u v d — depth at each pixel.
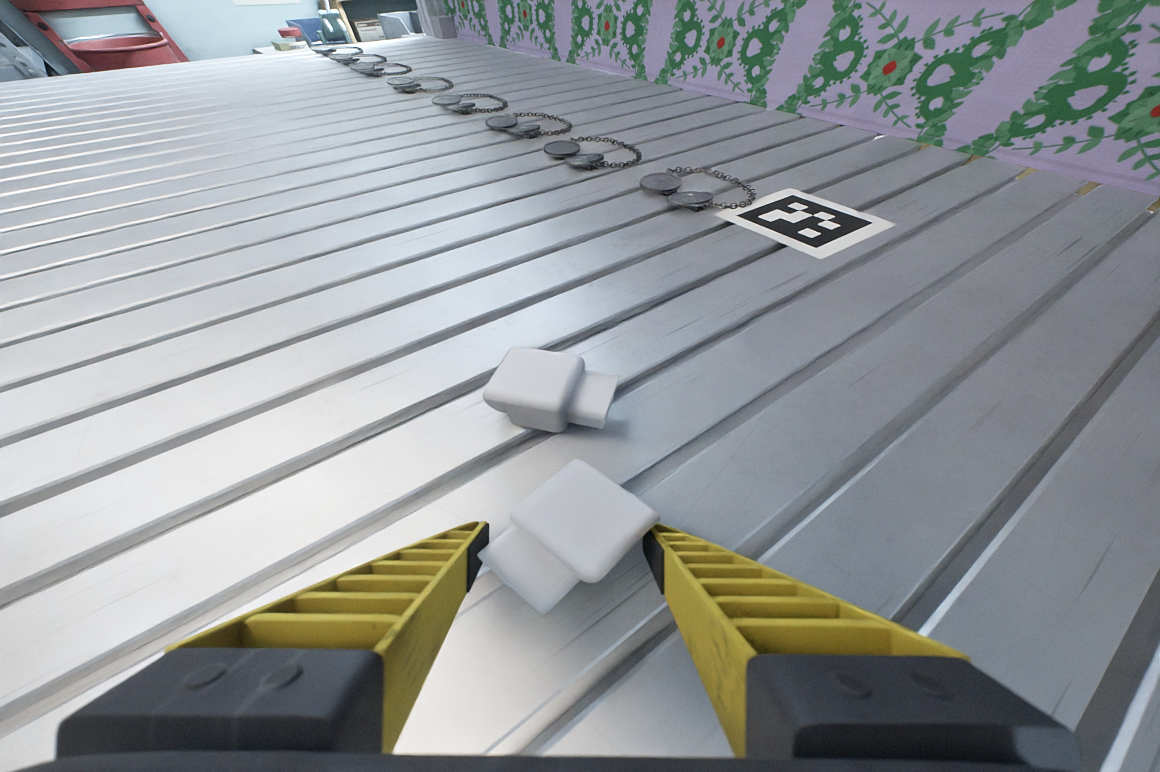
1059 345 0.197
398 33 1.204
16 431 0.169
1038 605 0.122
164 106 0.489
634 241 0.267
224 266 0.251
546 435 0.178
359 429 0.168
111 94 0.528
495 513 0.143
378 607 0.074
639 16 0.501
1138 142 0.295
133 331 0.211
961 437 0.162
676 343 0.201
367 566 0.090
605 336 0.205
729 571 0.090
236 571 0.131
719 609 0.070
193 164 0.364
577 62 0.618
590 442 0.162
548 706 0.115
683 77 0.512
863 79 0.385
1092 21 0.276
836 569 0.129
